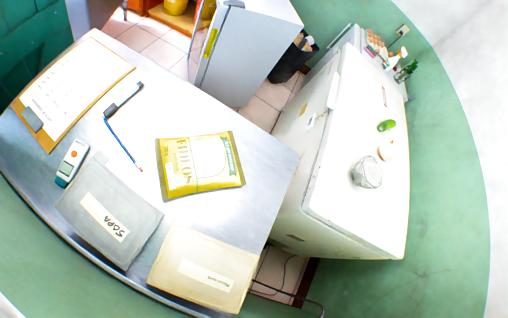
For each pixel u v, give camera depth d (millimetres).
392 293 685
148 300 268
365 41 1288
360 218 606
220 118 531
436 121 965
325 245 815
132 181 391
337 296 959
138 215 305
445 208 684
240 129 543
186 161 409
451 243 565
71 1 680
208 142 443
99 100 413
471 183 598
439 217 694
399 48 1427
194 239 330
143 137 433
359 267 971
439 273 539
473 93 725
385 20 1301
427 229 724
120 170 387
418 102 1190
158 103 476
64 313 97
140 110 450
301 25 924
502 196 415
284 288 1252
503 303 200
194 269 308
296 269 1339
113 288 228
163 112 473
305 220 644
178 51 1611
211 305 293
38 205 249
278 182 531
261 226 471
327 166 621
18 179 251
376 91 982
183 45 1656
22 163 279
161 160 414
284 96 1897
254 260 354
